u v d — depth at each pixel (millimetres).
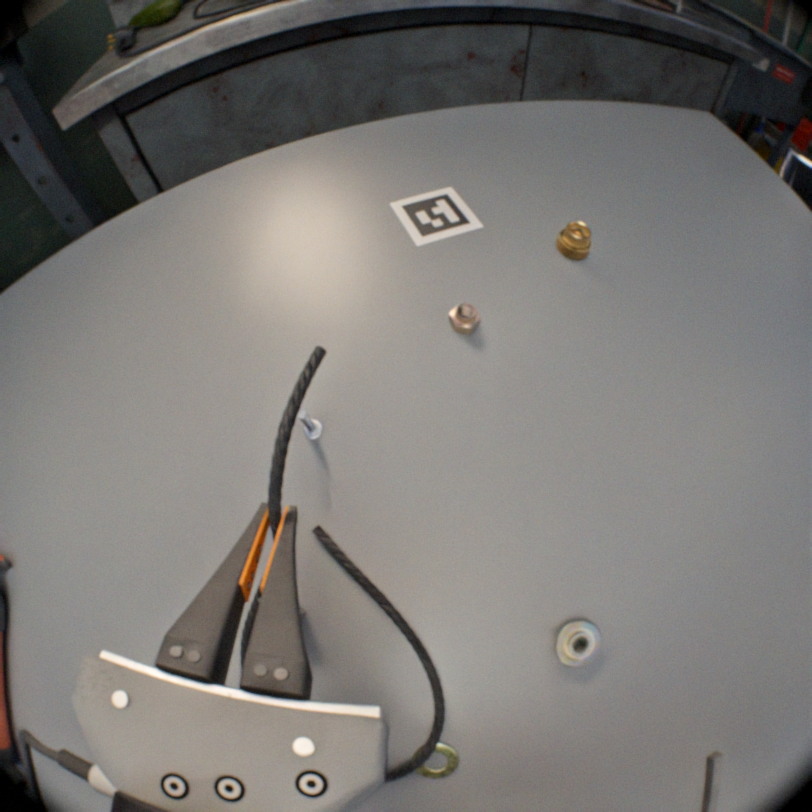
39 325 308
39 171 528
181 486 240
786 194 386
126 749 57
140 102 383
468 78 558
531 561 217
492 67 545
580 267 304
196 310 298
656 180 363
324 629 204
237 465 245
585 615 202
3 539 215
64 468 244
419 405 259
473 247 313
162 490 238
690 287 297
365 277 303
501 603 208
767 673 163
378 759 75
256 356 278
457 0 382
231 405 263
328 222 331
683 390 258
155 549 222
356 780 68
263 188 359
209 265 318
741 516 217
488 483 237
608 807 140
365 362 273
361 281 302
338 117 559
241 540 147
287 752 71
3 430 259
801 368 262
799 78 614
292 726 79
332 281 303
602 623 199
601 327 280
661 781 142
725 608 192
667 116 446
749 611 187
